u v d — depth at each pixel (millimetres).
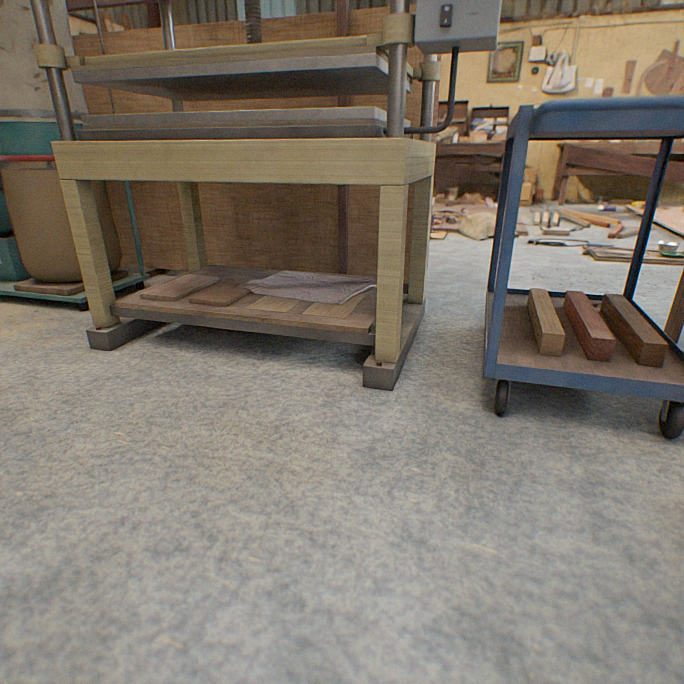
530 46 6633
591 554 855
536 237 4076
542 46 6532
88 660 677
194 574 816
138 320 1860
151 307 1685
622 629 720
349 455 1137
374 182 1254
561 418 1294
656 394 1142
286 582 800
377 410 1336
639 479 1051
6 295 2429
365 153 1232
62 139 1510
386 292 1364
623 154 6011
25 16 1818
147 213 2651
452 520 935
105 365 1623
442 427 1252
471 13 1048
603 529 912
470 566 831
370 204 2251
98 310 1727
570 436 1211
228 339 1848
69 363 1639
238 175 1361
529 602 764
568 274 2830
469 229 4119
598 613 745
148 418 1297
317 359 1667
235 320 1597
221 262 2653
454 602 764
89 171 1507
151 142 1403
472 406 1356
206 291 1790
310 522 930
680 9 6025
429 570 823
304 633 715
